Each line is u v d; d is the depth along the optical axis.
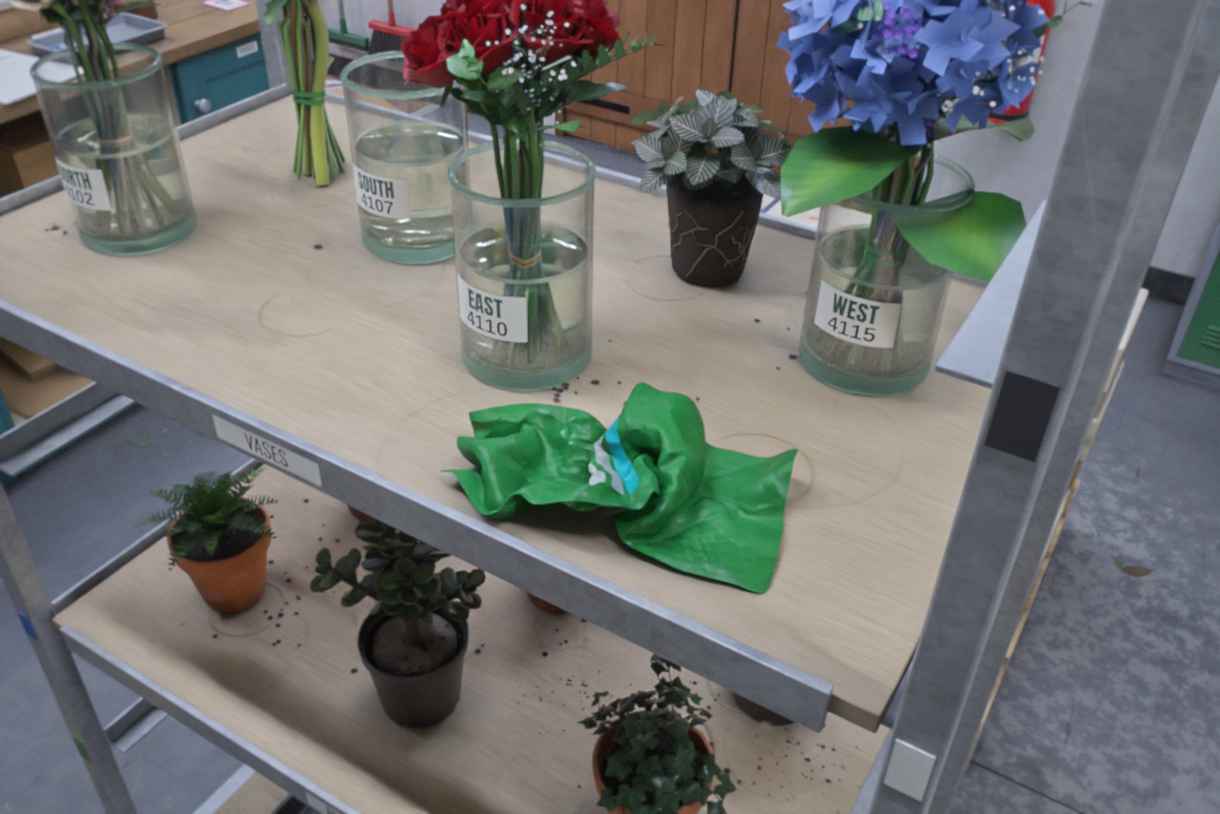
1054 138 3.359
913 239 0.764
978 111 0.719
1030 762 2.043
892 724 0.639
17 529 1.246
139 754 2.019
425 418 0.838
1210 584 2.428
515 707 1.227
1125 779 2.018
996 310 0.540
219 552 1.274
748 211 0.957
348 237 1.072
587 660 1.284
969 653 0.538
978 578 0.511
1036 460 0.463
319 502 1.497
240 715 1.211
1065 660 2.244
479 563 0.747
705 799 0.997
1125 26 0.362
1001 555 0.498
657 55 3.972
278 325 0.941
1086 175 0.393
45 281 0.992
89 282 0.992
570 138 4.365
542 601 1.328
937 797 1.397
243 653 1.282
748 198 0.949
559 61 0.714
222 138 1.259
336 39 4.665
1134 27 0.360
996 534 0.493
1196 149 3.163
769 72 3.771
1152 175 0.880
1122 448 2.817
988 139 3.469
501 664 1.276
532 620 1.332
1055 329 0.429
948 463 0.807
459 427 0.830
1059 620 2.332
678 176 0.977
